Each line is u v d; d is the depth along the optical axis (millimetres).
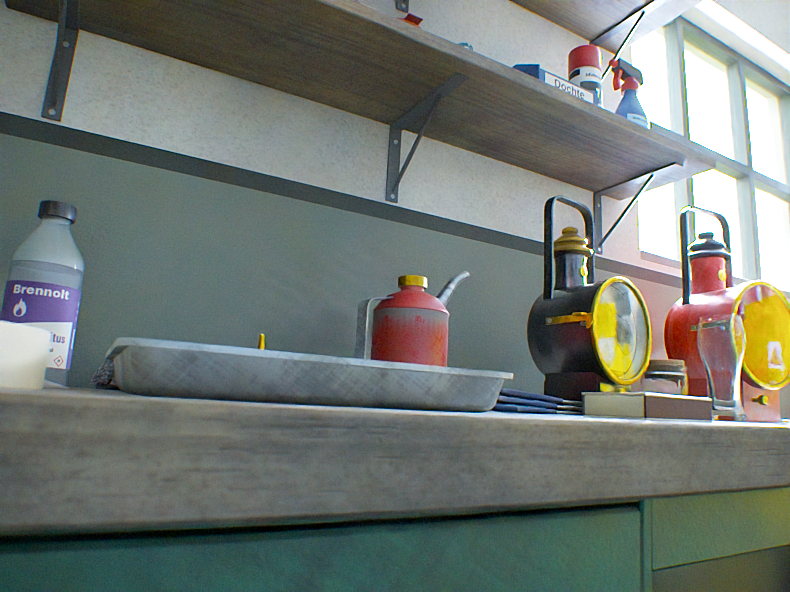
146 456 197
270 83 892
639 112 1145
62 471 184
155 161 803
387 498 242
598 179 1193
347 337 916
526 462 282
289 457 223
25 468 179
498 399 591
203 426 209
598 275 1237
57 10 731
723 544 428
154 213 793
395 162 1004
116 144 779
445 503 256
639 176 1157
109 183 768
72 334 578
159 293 782
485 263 1081
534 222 1161
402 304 729
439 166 1058
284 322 867
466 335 1035
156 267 784
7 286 552
